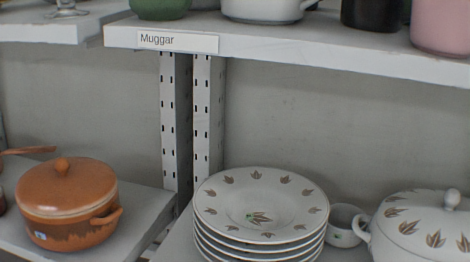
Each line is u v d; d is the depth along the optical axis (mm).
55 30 460
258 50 403
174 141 811
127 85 908
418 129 763
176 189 855
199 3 536
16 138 1081
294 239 560
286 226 606
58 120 1006
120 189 853
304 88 799
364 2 443
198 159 811
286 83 806
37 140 1057
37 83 982
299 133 838
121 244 692
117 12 533
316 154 846
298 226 596
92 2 638
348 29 460
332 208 751
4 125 1077
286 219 658
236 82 834
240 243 576
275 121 843
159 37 425
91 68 918
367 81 758
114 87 920
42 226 619
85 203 631
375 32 455
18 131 1067
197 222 615
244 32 410
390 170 812
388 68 373
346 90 777
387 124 779
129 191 848
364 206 860
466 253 495
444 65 355
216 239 580
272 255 577
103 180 686
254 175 726
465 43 355
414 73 367
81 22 460
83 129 993
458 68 352
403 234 541
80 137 1006
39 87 985
